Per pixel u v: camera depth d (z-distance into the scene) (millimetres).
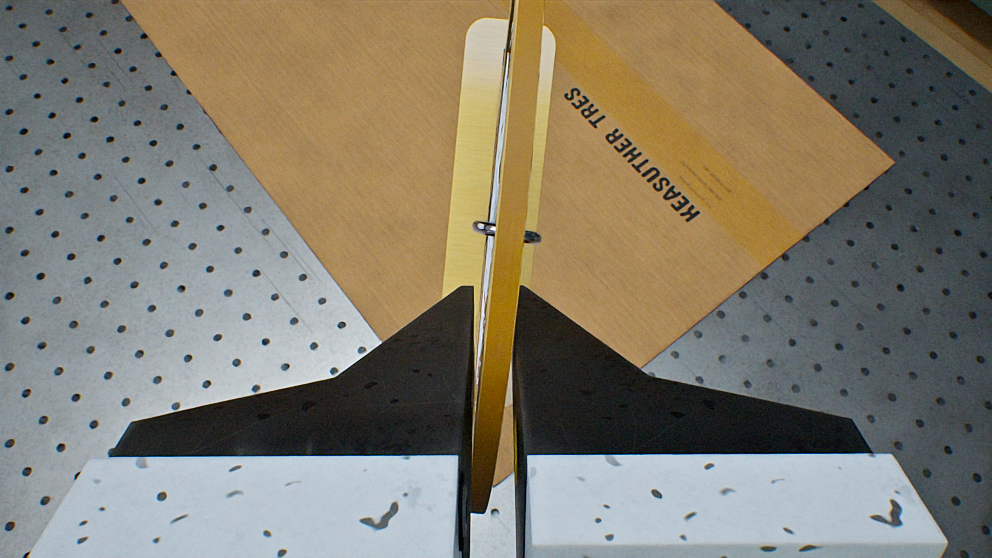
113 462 74
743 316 563
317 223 577
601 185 598
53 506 495
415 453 79
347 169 597
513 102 102
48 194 584
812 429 82
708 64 648
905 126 635
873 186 611
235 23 649
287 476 73
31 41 640
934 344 559
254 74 629
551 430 82
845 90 647
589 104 628
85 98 620
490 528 499
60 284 556
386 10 660
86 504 70
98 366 533
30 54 635
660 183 601
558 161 606
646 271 570
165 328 545
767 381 544
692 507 69
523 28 106
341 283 559
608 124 621
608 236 581
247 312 552
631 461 74
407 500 70
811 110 633
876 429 533
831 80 651
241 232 577
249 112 614
